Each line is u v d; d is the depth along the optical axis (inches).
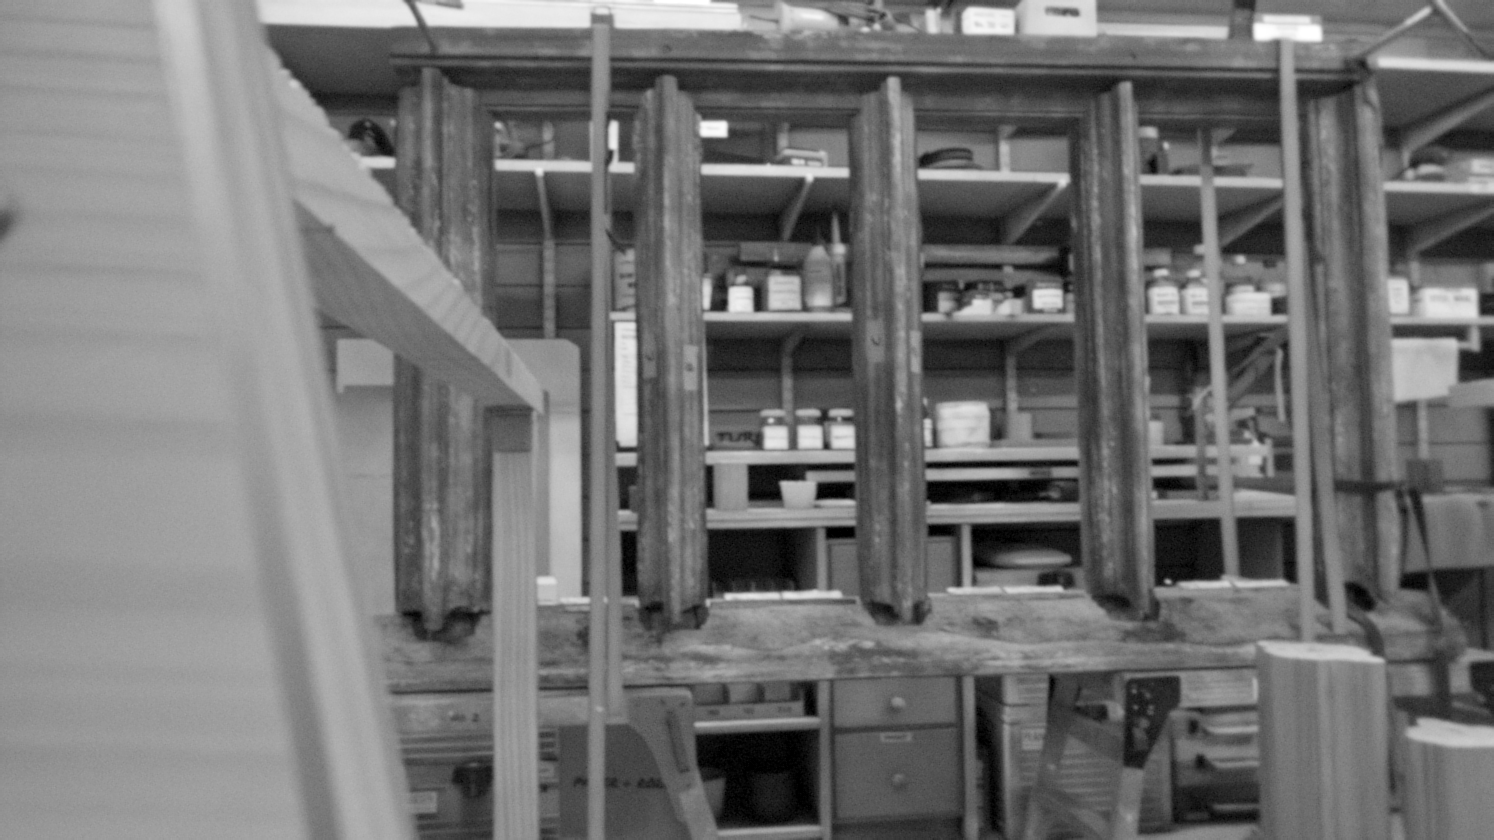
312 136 11.41
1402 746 82.63
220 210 4.77
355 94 106.63
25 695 4.12
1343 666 42.28
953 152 103.64
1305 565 69.78
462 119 70.36
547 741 88.32
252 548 4.30
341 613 5.35
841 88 72.48
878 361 71.20
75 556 4.21
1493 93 108.58
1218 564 110.08
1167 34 102.25
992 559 101.04
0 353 4.26
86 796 4.11
